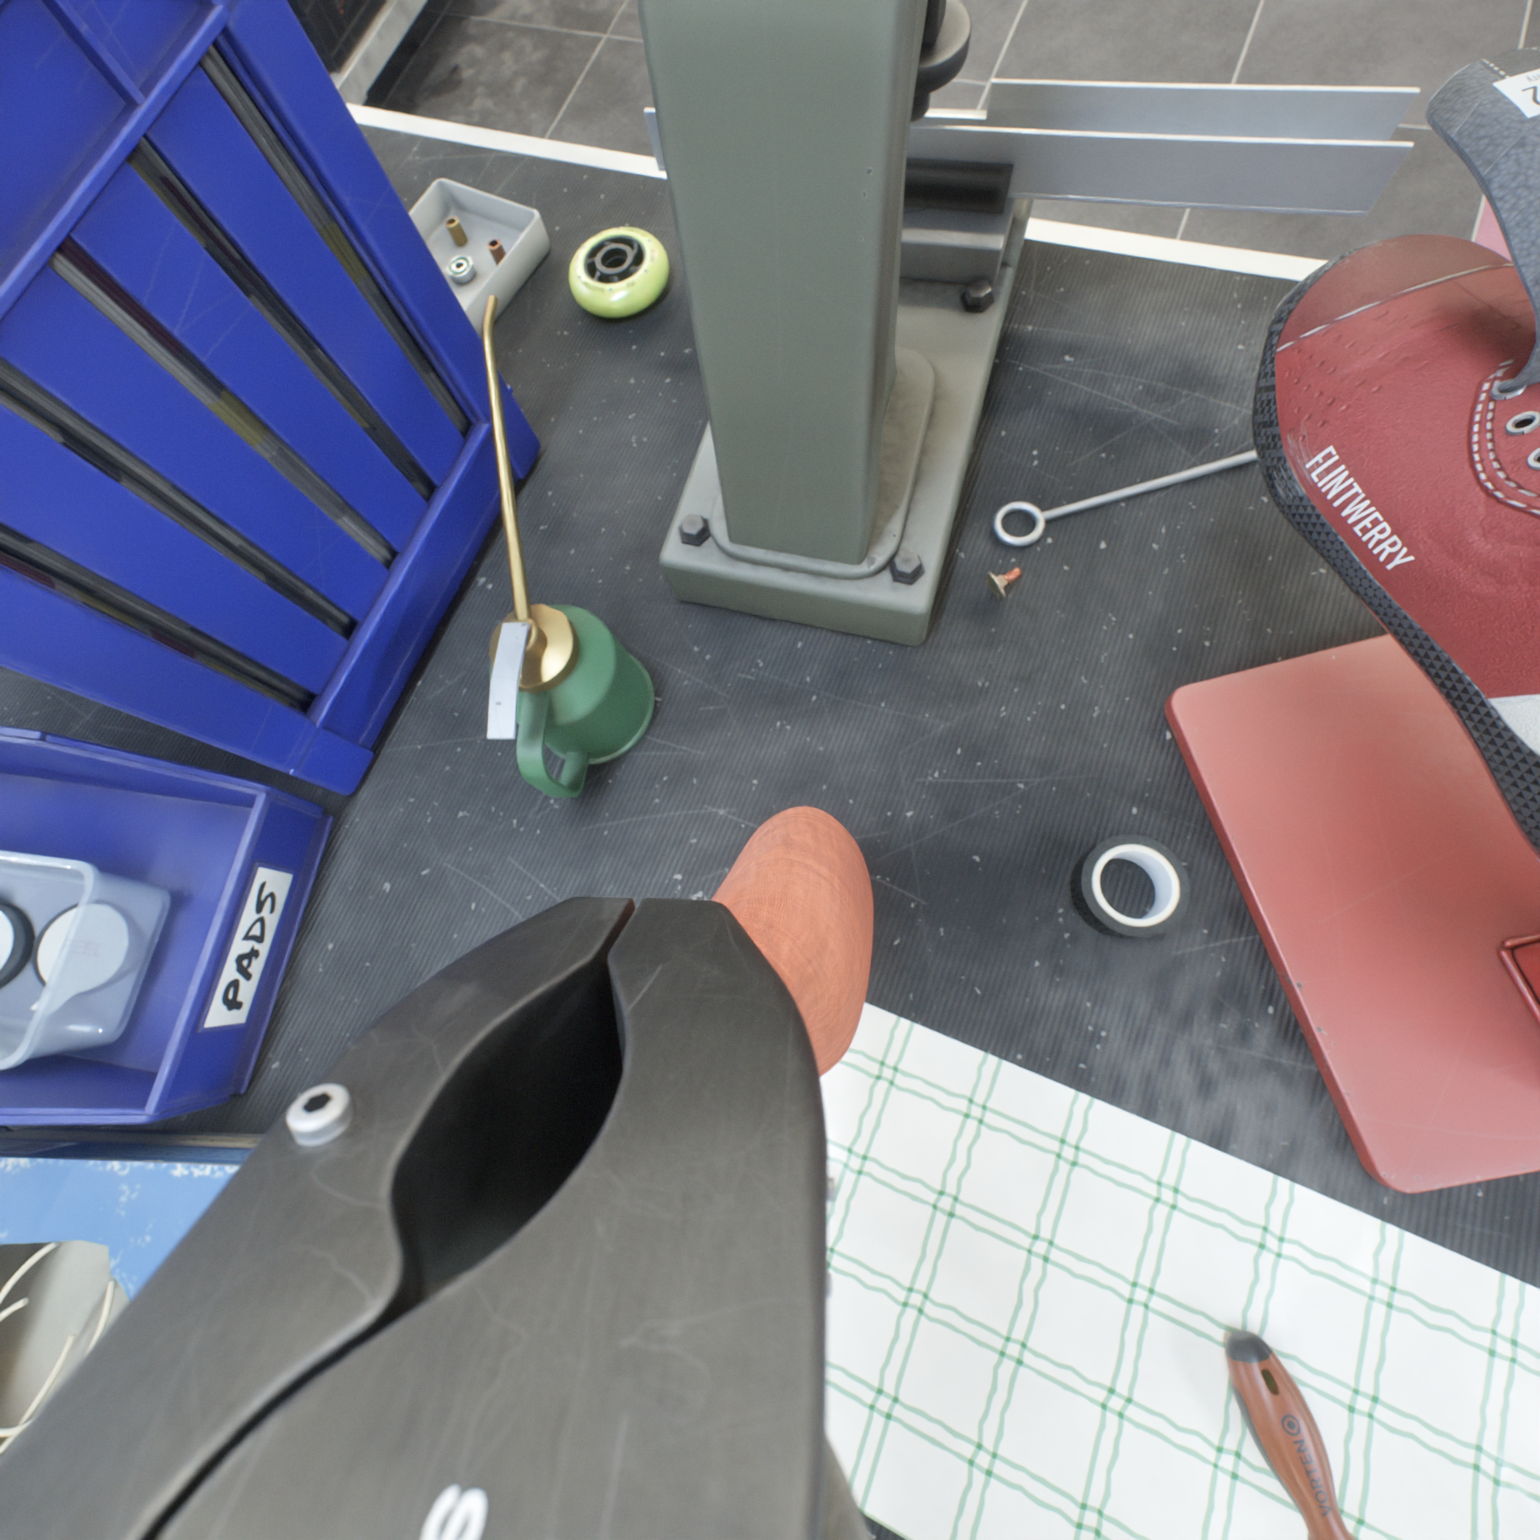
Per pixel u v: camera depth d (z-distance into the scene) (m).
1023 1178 0.376
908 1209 0.378
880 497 0.435
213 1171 0.360
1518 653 0.224
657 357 0.562
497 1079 0.099
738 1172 0.075
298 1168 0.077
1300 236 1.446
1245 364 0.495
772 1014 0.099
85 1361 0.062
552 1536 0.051
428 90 1.918
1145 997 0.394
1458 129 0.225
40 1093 0.377
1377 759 0.401
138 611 0.356
